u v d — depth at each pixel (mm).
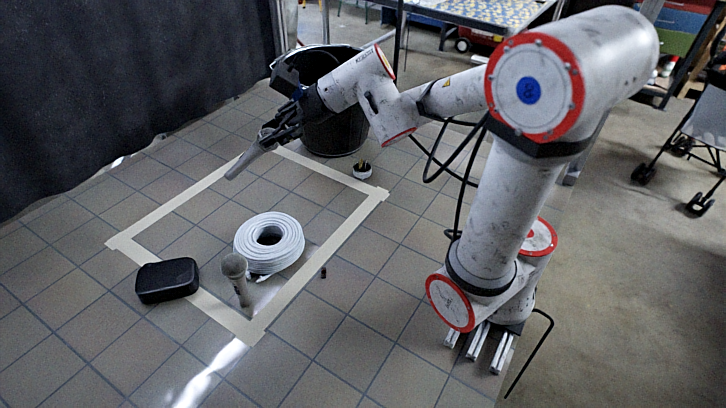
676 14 2925
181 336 841
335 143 1260
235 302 905
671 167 2737
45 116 1042
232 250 1016
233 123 1451
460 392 774
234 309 892
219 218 1097
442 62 3886
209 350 820
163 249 1011
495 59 437
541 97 411
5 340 822
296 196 1173
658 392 1609
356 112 1197
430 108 793
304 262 995
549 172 490
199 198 1154
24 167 1065
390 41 4237
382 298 925
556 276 2022
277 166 1274
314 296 923
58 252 994
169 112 1363
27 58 964
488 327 856
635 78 430
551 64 389
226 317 876
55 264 967
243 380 778
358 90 784
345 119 1196
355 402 755
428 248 1041
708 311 1897
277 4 1521
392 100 770
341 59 1353
